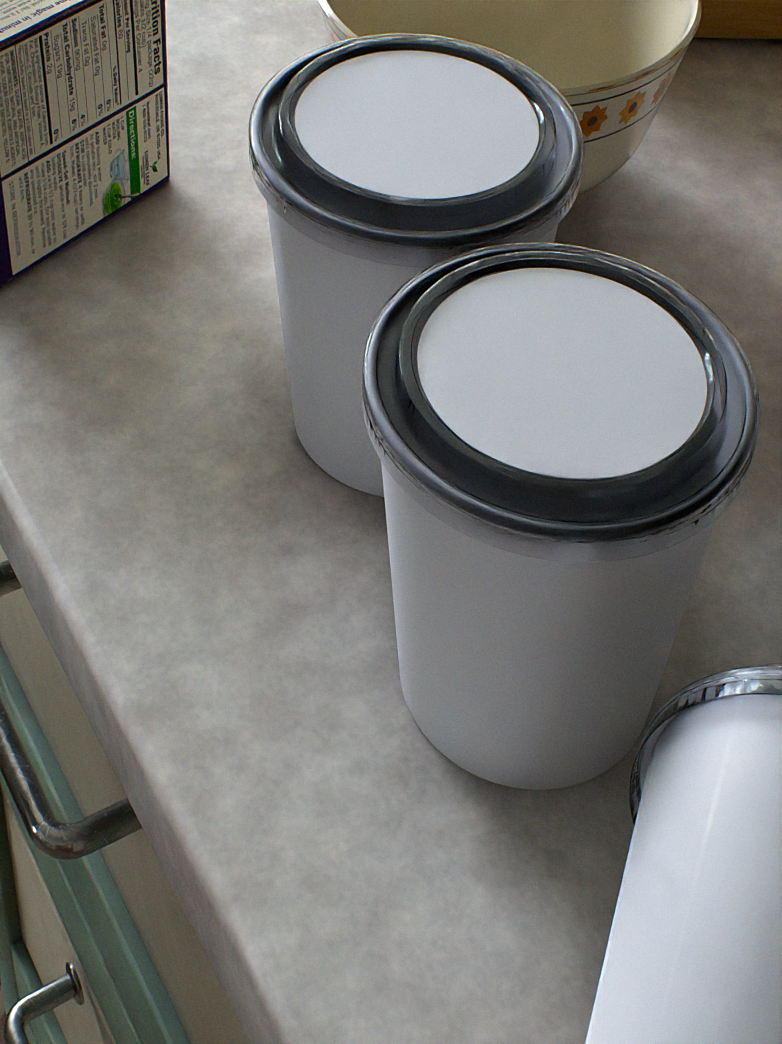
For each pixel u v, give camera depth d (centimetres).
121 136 56.9
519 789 42.1
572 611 37.4
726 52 68.5
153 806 42.4
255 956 38.5
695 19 55.5
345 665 44.7
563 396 38.1
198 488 49.1
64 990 73.8
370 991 37.9
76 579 46.4
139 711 43.2
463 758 42.1
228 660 44.6
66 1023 82.9
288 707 43.6
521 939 39.1
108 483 49.1
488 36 63.6
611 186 61.3
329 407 47.8
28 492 48.7
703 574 47.7
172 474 49.5
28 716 70.7
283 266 46.4
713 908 30.4
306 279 45.4
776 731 31.8
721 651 45.6
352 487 49.4
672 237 59.2
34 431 50.5
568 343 39.5
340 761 42.4
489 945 38.9
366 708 43.7
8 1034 72.1
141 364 53.0
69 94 54.1
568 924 39.4
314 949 38.6
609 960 32.5
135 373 52.6
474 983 38.2
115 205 58.0
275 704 43.6
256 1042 39.4
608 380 38.6
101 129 56.0
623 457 36.8
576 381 38.5
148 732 42.8
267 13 69.0
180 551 47.3
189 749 42.5
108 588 46.2
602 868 40.6
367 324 45.0
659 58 58.7
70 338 53.7
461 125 46.0
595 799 42.0
